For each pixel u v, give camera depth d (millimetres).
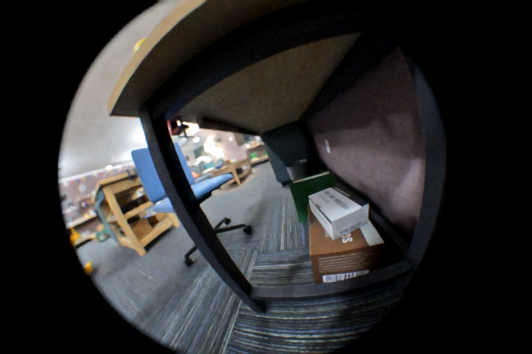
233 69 139
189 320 283
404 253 165
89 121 1161
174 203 203
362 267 248
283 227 755
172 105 160
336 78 295
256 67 210
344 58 211
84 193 2268
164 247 923
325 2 68
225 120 493
